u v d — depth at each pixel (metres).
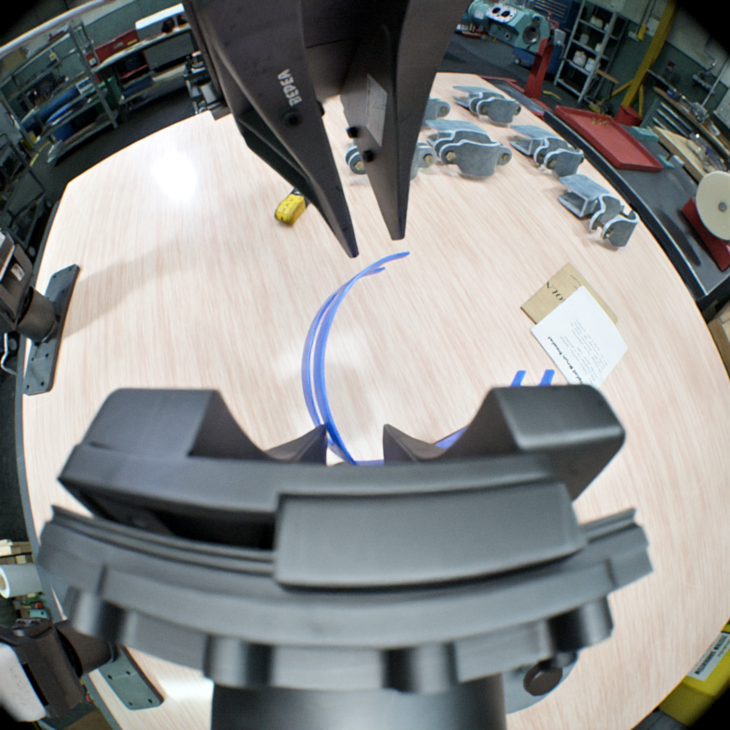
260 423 0.284
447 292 0.329
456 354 0.306
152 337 0.313
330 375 0.299
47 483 0.252
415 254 0.345
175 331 0.315
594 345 0.305
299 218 0.365
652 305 0.334
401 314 0.320
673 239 0.414
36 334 0.281
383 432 0.147
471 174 0.380
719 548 0.206
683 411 0.281
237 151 0.425
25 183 2.059
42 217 1.708
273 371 0.300
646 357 0.306
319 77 0.094
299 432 0.281
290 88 0.063
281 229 0.359
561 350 0.303
